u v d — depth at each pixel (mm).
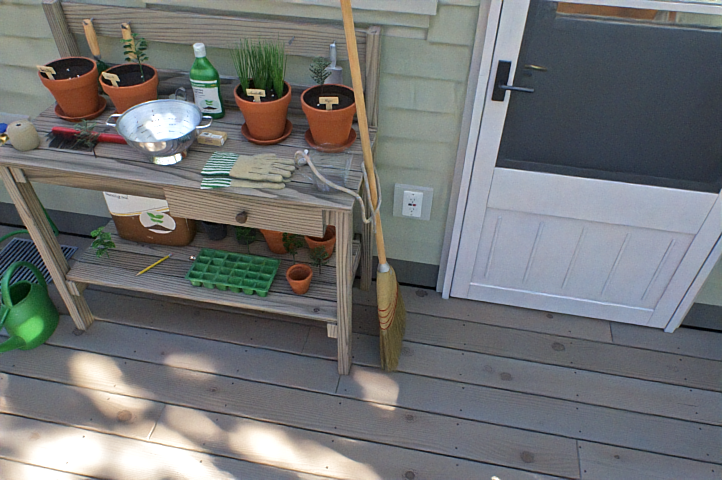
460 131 1872
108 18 1796
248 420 1913
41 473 1765
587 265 2096
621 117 1689
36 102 2135
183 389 1998
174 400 1964
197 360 2090
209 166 1593
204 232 2191
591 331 2225
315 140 1704
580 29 1546
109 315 2243
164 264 2052
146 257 2078
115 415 1917
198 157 1669
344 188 1517
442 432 1892
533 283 2208
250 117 1664
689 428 1919
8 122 2196
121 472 1771
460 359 2114
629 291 2141
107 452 1820
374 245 2290
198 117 1654
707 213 1845
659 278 2072
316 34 1701
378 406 1961
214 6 1729
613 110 1680
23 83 2082
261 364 2082
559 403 1983
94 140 1628
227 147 1712
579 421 1932
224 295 1945
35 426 1883
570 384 2041
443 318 2261
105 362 2077
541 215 1986
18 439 1847
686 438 1892
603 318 2249
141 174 1601
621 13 1499
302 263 2069
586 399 1996
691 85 1589
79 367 2059
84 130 1605
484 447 1855
